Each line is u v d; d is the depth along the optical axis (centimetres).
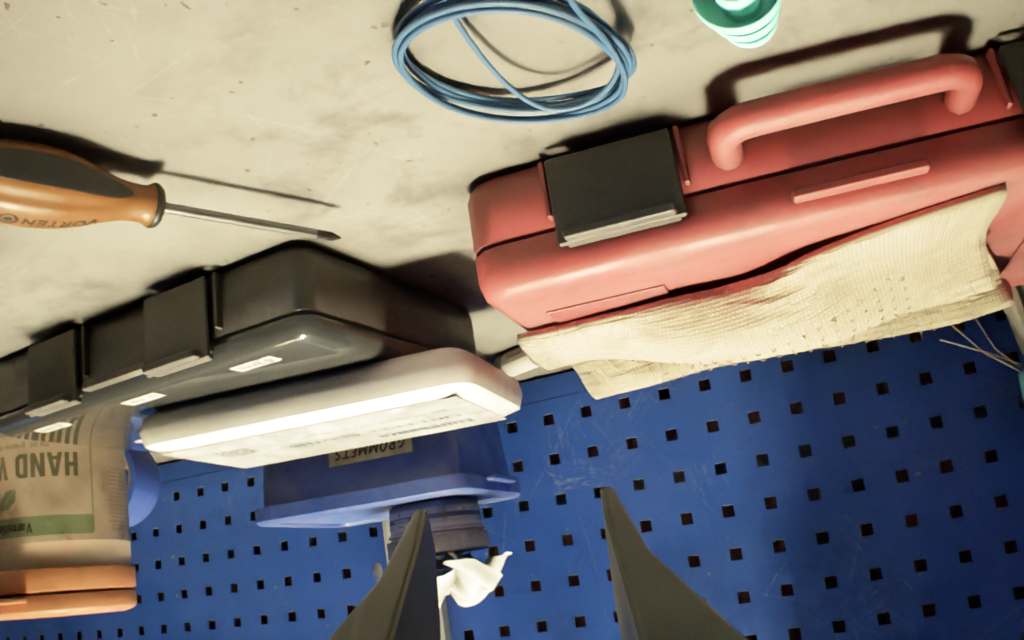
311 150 37.4
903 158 36.1
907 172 35.3
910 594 69.5
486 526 85.6
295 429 52.4
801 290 41.1
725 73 36.1
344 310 47.7
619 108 37.9
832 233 39.0
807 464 75.0
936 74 32.8
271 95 32.8
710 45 33.8
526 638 81.8
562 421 84.6
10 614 61.6
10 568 62.6
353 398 50.2
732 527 76.5
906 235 38.8
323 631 90.4
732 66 35.6
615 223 37.9
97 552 65.7
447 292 58.4
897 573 70.3
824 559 72.9
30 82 28.9
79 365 52.5
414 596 18.5
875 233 38.4
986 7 32.9
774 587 74.1
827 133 37.4
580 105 33.7
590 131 39.6
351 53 31.0
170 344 47.6
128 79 30.0
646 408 81.7
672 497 79.1
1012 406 69.1
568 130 39.2
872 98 33.6
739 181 38.2
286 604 92.8
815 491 78.6
